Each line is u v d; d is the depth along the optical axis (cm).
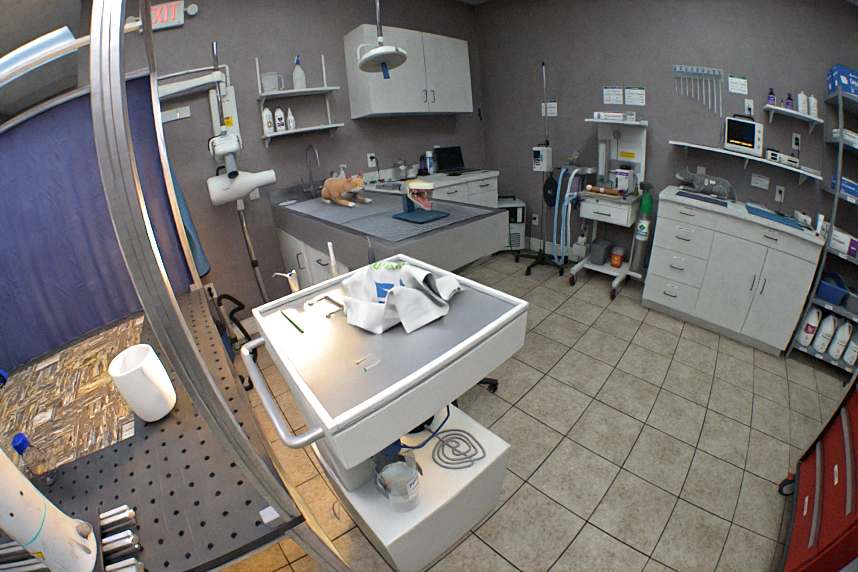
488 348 51.9
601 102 218.7
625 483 95.7
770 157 112.8
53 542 13.9
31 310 73.6
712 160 162.8
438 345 50.0
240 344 215.6
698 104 154.8
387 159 263.5
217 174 159.6
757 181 136.9
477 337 49.0
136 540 28.5
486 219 125.8
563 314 216.6
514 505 99.6
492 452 75.0
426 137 282.2
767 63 92.9
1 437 32.5
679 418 115.6
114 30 12.9
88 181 85.1
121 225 19.2
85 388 64.0
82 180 82.8
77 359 77.7
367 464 67.3
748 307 135.5
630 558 66.4
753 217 119.9
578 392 148.4
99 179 88.6
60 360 75.9
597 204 214.5
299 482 115.4
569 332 196.5
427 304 55.3
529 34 238.6
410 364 46.3
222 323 183.0
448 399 48.8
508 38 256.8
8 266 61.3
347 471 63.7
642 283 242.7
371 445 40.3
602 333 189.9
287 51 181.4
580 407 139.1
